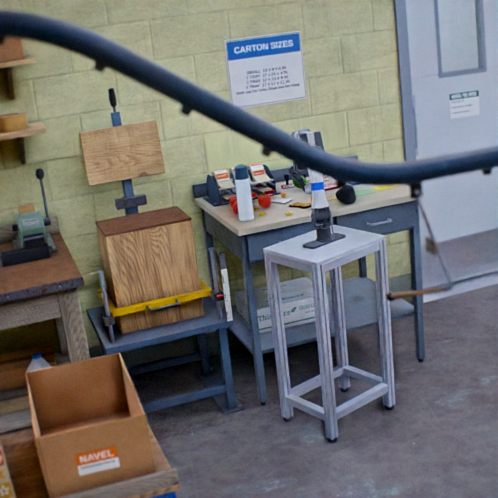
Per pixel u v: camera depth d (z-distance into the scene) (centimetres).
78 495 204.6
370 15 448.8
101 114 412.9
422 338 425.9
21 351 409.0
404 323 479.4
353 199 395.0
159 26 411.9
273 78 438.6
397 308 429.8
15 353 407.2
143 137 406.3
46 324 429.1
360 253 354.8
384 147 471.1
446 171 158.4
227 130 437.3
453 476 328.7
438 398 391.5
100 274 365.3
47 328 429.8
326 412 361.0
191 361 460.6
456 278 529.9
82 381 246.8
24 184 408.1
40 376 242.4
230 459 360.0
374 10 448.8
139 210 431.7
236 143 440.7
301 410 395.5
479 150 161.3
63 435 204.7
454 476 328.6
